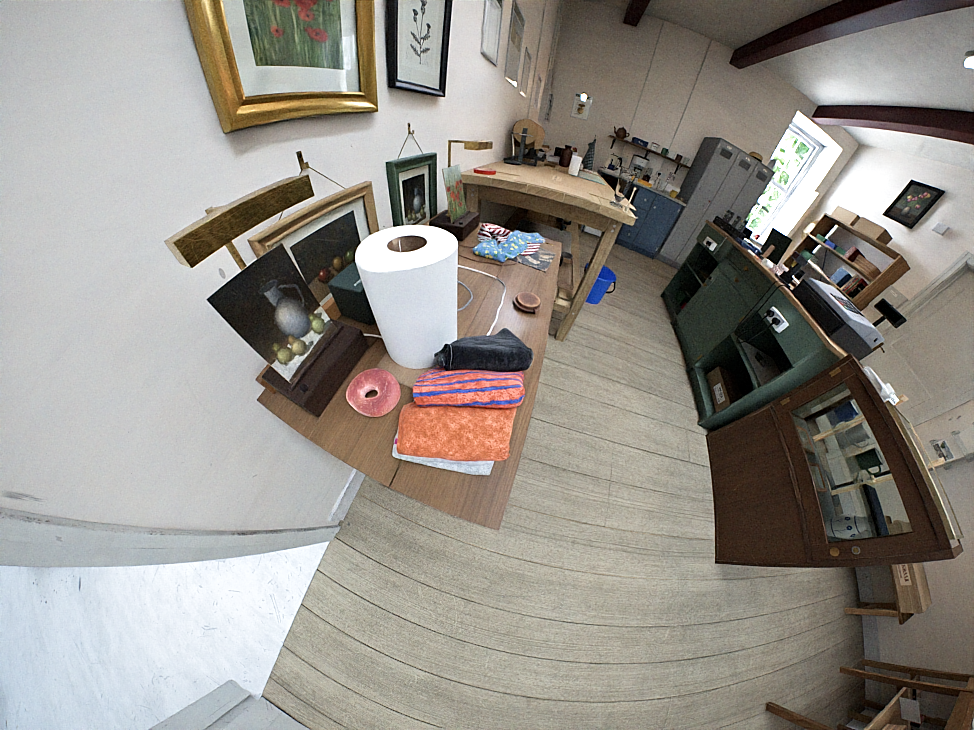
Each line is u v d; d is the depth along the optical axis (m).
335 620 0.491
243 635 0.335
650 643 0.451
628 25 0.898
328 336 0.357
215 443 0.257
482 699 0.360
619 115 1.745
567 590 0.641
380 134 0.389
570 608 0.593
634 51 1.100
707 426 1.098
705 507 0.812
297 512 0.496
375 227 0.513
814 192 1.003
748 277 0.893
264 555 0.572
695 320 1.399
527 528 0.805
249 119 0.144
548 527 0.808
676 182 2.044
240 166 0.180
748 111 0.963
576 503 0.871
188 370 0.202
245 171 0.190
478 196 0.914
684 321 1.536
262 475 0.371
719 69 0.822
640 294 1.958
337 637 0.450
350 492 0.772
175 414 0.185
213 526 0.238
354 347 0.374
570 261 1.499
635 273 2.229
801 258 0.547
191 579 0.382
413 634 0.511
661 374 1.359
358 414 0.341
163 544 0.130
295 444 0.471
